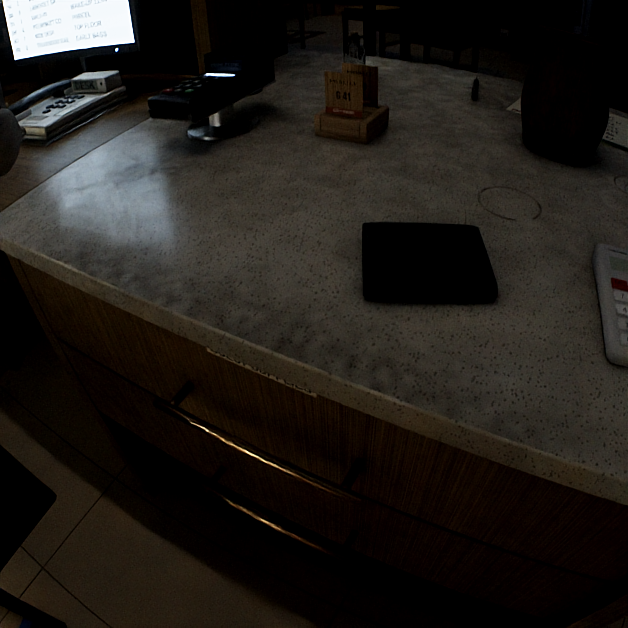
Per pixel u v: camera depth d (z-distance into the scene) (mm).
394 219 483
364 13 2566
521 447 292
